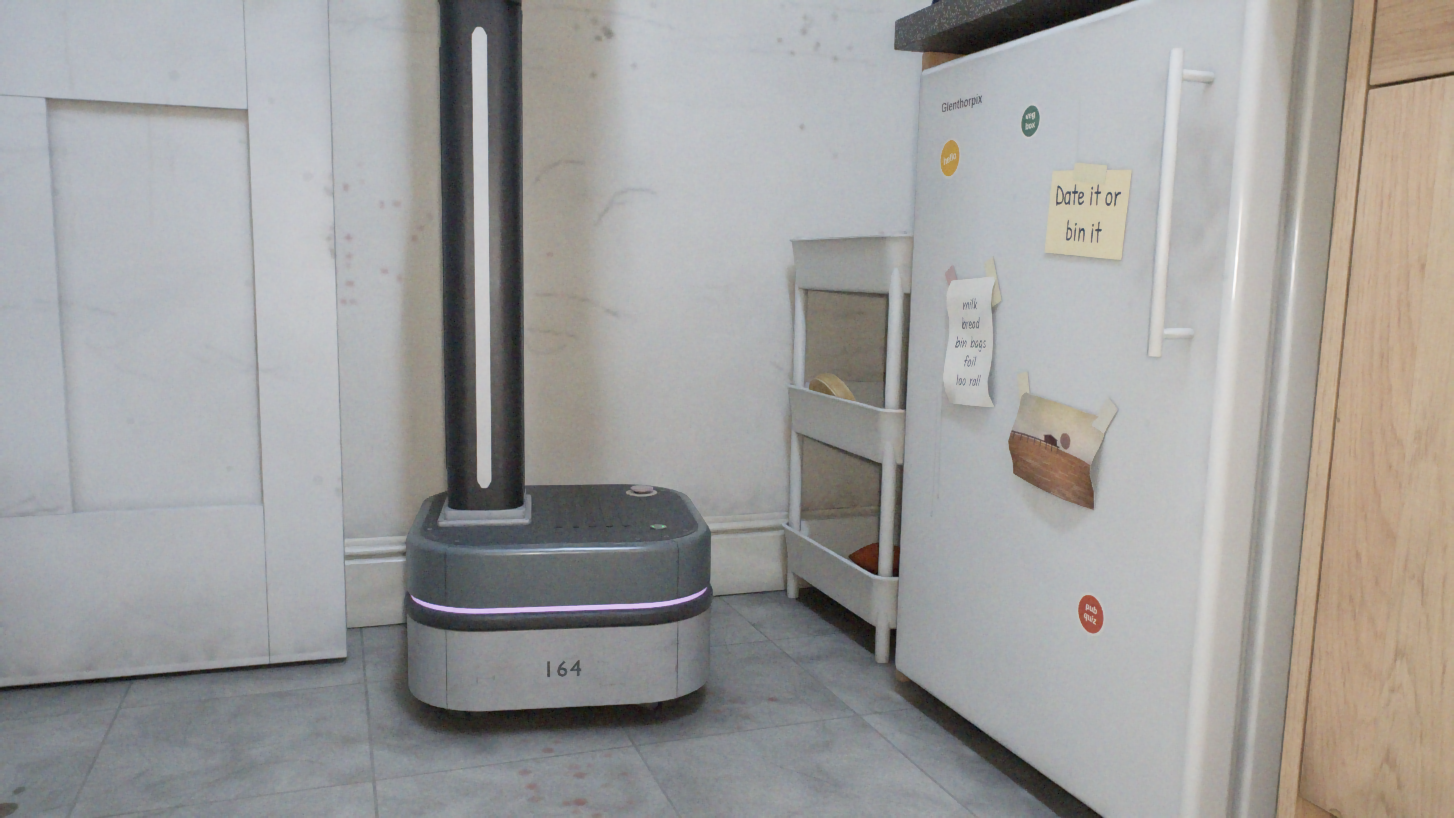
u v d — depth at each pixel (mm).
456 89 1340
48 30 1359
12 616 1437
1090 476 1090
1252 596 981
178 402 1475
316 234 1486
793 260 1913
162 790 1187
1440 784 784
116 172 1415
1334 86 916
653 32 1775
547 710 1421
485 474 1410
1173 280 975
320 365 1510
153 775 1221
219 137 1446
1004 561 1235
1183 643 976
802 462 1902
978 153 1260
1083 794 1114
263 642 1538
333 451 1531
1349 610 851
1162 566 998
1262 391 936
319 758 1271
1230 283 915
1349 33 914
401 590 1742
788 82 1865
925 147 1372
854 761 1289
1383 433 819
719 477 1922
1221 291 923
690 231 1842
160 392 1466
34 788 1186
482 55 1338
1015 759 1303
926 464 1392
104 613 1470
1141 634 1027
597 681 1343
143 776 1218
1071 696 1128
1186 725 975
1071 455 1110
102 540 1457
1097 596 1085
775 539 1956
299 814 1141
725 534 1927
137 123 1414
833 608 1876
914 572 1429
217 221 1459
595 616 1328
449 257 1374
